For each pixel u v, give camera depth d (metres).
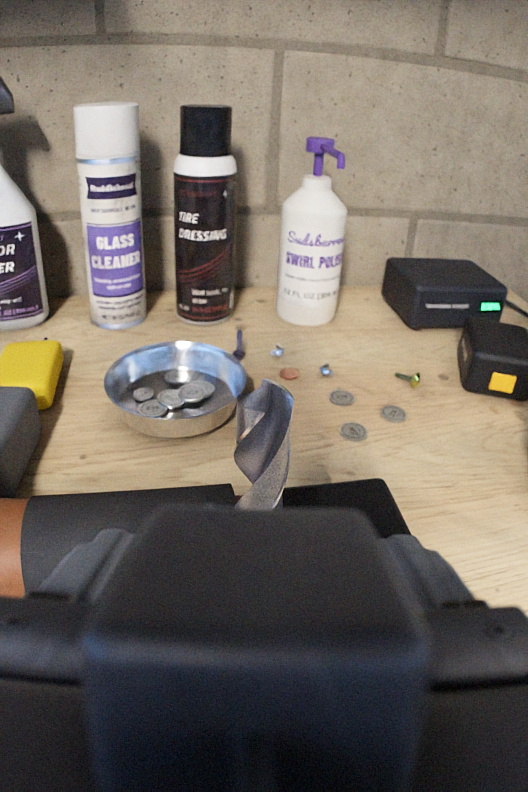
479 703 0.060
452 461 0.420
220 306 0.585
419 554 0.123
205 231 0.531
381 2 0.527
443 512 0.372
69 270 0.642
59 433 0.423
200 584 0.051
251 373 0.516
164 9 0.497
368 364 0.543
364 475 0.403
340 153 0.466
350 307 0.658
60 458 0.398
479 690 0.064
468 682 0.067
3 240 0.505
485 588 0.315
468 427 0.460
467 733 0.055
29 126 0.536
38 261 0.545
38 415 0.405
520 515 0.370
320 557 0.058
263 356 0.544
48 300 0.637
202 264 0.550
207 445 0.423
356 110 0.595
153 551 0.058
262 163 0.614
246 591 0.050
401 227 0.692
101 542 0.126
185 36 0.518
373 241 0.696
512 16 0.553
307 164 0.623
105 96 0.536
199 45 0.526
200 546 0.060
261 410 0.167
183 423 0.402
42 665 0.067
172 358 0.494
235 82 0.554
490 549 0.343
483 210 0.697
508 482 0.401
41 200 0.585
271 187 0.634
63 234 0.615
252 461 0.190
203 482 0.388
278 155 0.613
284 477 0.189
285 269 0.582
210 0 0.500
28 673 0.066
